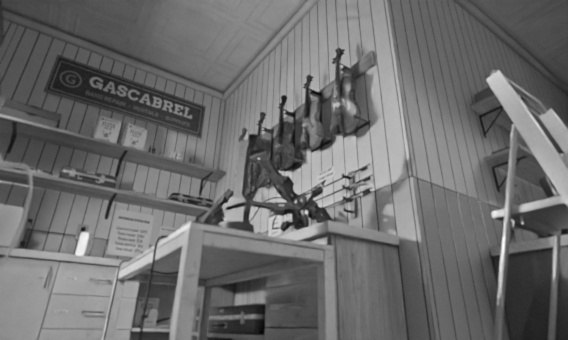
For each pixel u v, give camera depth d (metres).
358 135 1.889
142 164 3.051
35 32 2.962
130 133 2.864
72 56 3.070
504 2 2.723
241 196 1.274
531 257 1.527
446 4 2.517
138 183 3.023
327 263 1.119
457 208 1.646
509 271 1.584
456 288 1.431
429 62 2.016
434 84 1.955
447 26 2.378
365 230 1.386
